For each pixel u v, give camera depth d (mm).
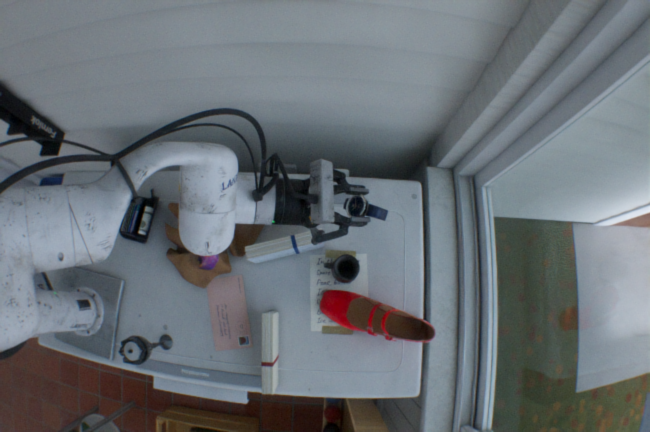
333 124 816
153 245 705
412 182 749
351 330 661
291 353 648
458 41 492
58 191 235
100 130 857
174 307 669
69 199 237
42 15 394
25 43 454
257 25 493
